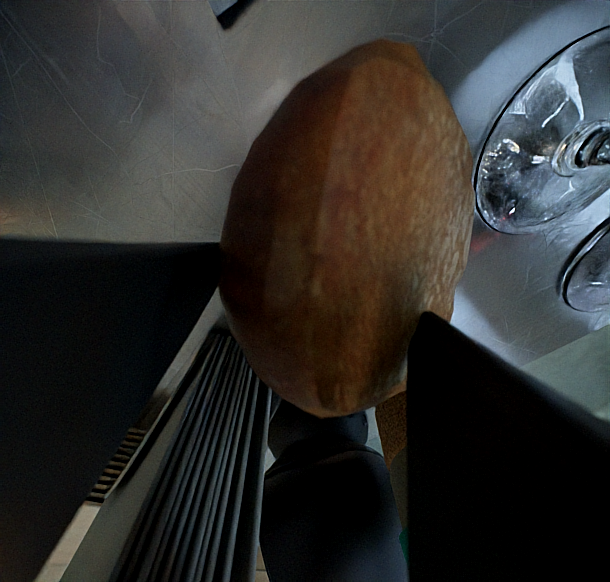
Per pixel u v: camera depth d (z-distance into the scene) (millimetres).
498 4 73
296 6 72
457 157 63
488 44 78
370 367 54
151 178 97
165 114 85
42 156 91
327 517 125
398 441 99
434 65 81
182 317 53
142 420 202
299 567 113
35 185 96
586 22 77
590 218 115
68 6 70
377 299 50
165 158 93
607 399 1820
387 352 58
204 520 75
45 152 90
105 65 77
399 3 72
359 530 121
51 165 93
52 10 70
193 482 82
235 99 84
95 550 92
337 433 178
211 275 61
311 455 160
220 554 76
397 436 100
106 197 100
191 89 82
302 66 80
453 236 72
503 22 76
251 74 80
